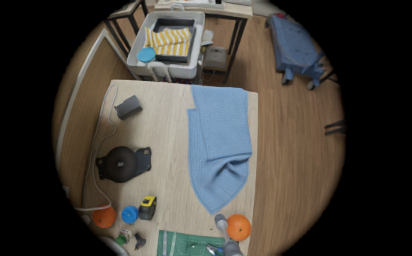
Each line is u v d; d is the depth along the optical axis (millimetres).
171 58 561
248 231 325
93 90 419
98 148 433
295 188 1075
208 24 1505
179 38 581
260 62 1372
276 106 1252
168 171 422
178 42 597
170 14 597
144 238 372
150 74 557
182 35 611
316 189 1067
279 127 1203
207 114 457
